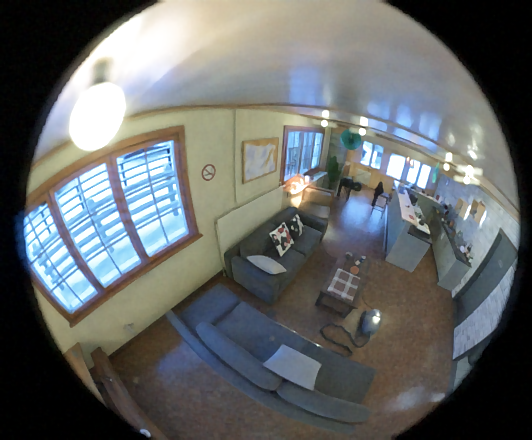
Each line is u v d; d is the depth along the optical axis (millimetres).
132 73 177
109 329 1024
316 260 3178
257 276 2111
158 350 1426
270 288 2028
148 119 980
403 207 2974
